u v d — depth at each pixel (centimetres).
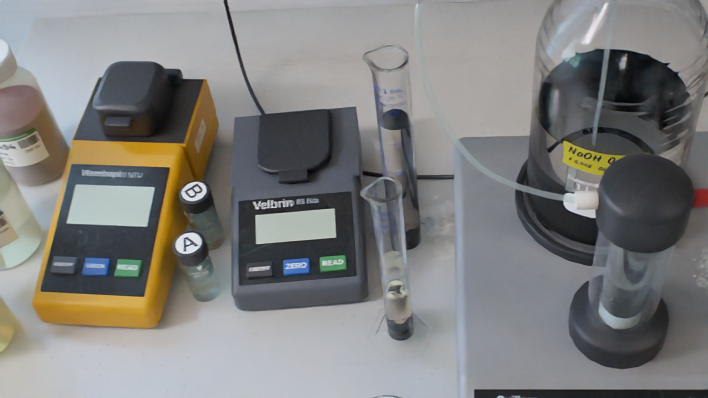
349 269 71.7
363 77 89.4
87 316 72.5
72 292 72.3
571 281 61.7
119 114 76.1
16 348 73.5
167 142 77.5
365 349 70.7
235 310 74.0
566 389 57.3
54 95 91.5
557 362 58.1
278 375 70.0
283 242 73.0
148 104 76.0
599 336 56.9
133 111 75.8
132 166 76.4
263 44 93.6
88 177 76.4
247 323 73.1
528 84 86.9
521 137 70.1
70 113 89.7
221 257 77.4
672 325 59.0
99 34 96.8
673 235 48.6
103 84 77.6
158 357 71.9
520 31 91.5
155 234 73.6
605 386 57.2
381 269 63.8
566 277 62.0
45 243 79.9
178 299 75.1
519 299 61.2
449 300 72.8
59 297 72.3
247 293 71.8
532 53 89.4
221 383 70.0
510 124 83.9
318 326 72.4
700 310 59.5
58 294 72.4
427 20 93.7
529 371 57.9
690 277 61.1
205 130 82.2
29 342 73.7
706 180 66.0
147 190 75.3
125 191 75.5
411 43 91.8
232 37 87.4
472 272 62.9
